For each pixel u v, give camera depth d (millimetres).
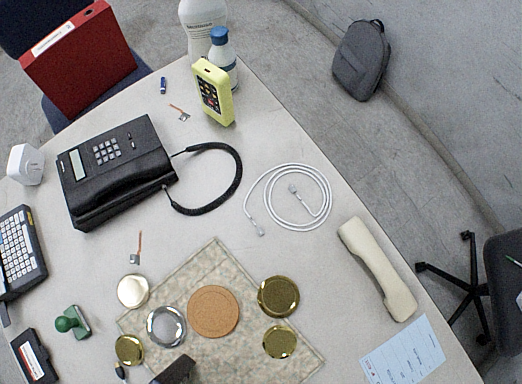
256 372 404
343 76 1371
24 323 411
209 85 442
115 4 1736
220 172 512
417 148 1377
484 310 1113
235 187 494
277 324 429
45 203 487
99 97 905
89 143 477
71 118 864
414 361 410
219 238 475
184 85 574
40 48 620
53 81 706
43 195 492
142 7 1708
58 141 531
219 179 508
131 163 446
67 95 785
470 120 1081
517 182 991
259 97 565
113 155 472
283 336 414
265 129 542
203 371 402
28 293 430
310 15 1599
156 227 479
